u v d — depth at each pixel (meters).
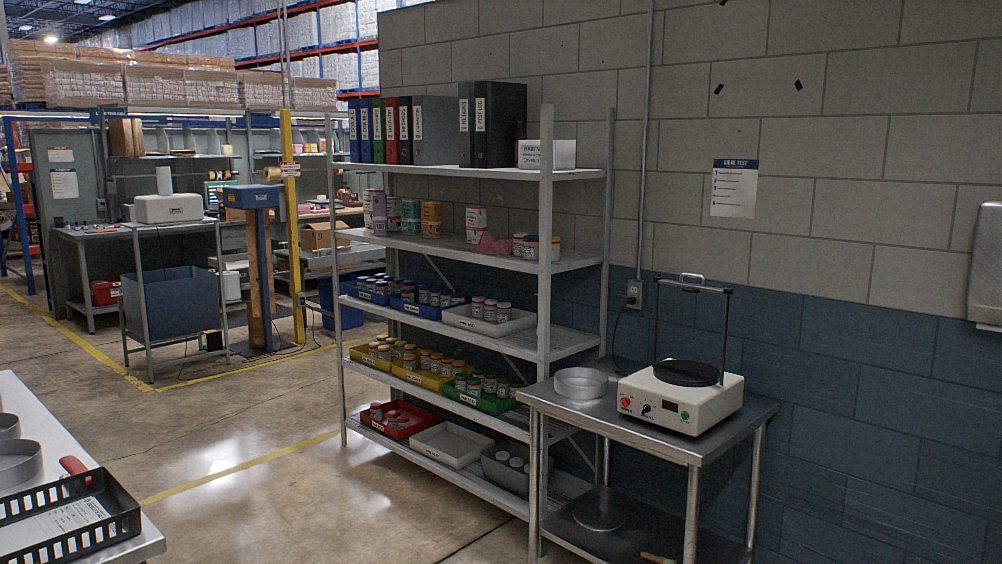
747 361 2.469
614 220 2.786
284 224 7.235
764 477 2.490
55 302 6.358
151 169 6.807
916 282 2.048
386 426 3.555
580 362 3.029
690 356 2.631
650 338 2.749
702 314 2.568
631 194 2.709
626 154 2.698
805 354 2.316
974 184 1.910
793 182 2.258
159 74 14.651
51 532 1.410
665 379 2.214
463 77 3.278
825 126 2.162
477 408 3.016
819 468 2.341
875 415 2.187
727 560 2.421
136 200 4.650
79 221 6.366
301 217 7.195
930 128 1.963
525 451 3.173
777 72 2.241
